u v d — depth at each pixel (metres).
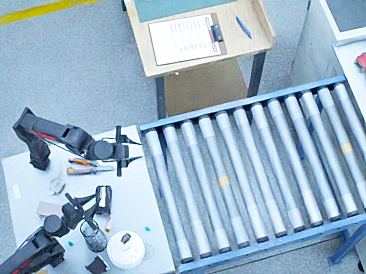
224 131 2.606
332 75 2.891
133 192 2.495
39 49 3.796
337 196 3.261
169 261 2.382
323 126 2.612
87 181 2.515
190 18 2.848
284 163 3.486
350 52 2.757
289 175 3.457
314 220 2.448
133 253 2.340
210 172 3.467
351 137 2.850
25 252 2.127
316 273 3.233
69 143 2.007
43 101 3.650
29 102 3.648
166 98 3.364
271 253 3.279
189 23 2.837
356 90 2.679
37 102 3.648
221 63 3.451
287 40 3.815
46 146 2.447
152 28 2.826
